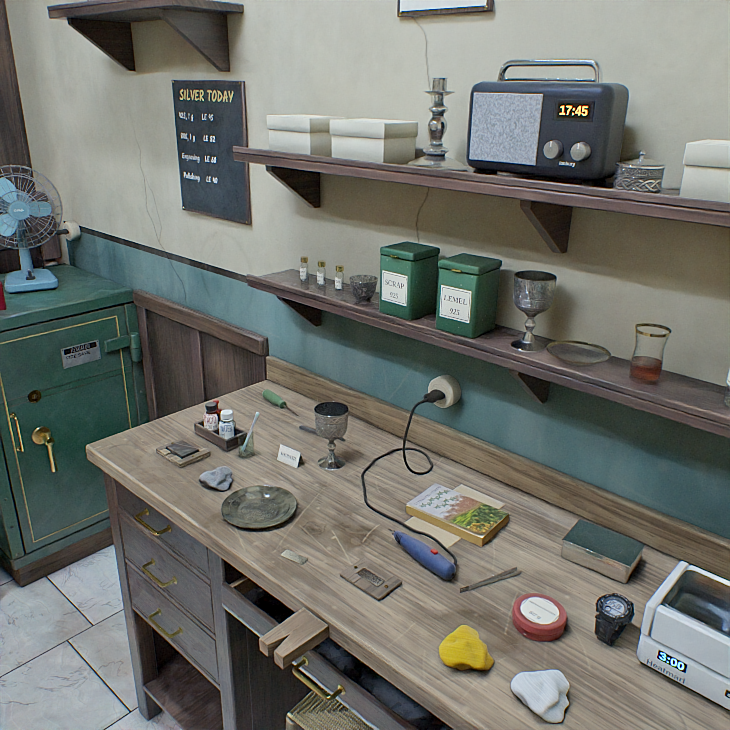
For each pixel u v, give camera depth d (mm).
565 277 1274
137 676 1869
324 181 1633
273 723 1631
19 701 1972
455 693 967
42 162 2639
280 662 1047
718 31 1002
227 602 1358
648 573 1213
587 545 1219
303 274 1661
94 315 2296
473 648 1005
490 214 1347
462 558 1243
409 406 1643
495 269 1341
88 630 2230
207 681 1881
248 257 1916
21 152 2664
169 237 2166
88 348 2312
